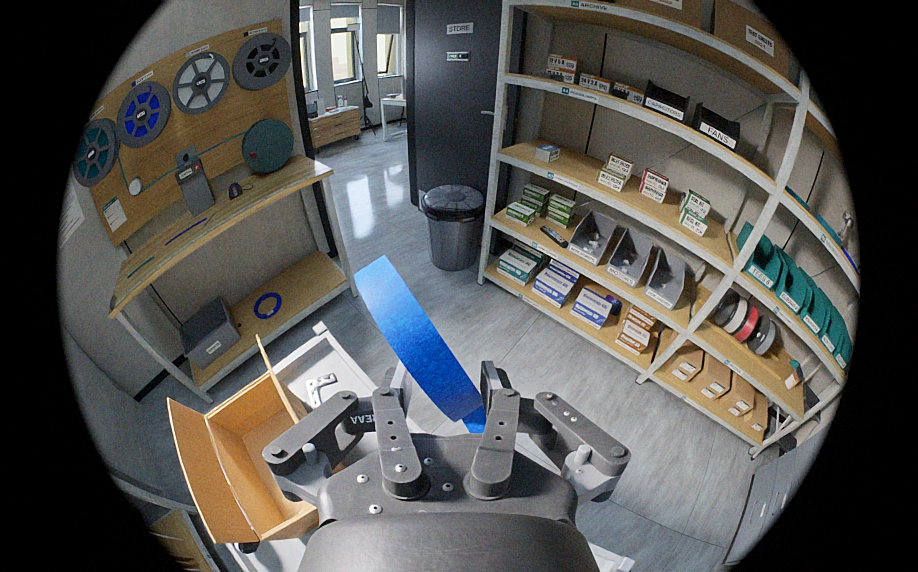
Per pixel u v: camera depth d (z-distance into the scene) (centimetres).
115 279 60.4
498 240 193.5
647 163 110.7
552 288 148.3
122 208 53.8
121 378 66.3
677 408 112.4
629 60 85.5
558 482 6.6
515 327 158.6
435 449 8.6
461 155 176.4
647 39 70.5
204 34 48.9
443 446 8.8
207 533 44.6
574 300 156.2
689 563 38.6
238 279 139.1
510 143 144.5
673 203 98.7
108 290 56.3
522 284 163.4
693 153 89.3
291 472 6.7
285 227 154.1
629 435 106.3
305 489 6.2
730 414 88.9
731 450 81.4
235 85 79.8
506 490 6.5
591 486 6.7
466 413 16.1
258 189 101.7
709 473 76.7
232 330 113.6
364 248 206.6
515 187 178.8
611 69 94.8
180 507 41.2
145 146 54.0
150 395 87.7
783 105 31.6
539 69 119.9
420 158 208.6
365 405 11.6
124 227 58.2
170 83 49.0
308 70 335.7
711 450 86.8
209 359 103.9
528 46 114.3
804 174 41.4
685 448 93.2
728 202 85.6
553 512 5.4
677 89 77.6
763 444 64.4
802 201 36.7
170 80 48.0
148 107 41.0
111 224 49.6
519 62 110.8
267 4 63.5
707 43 35.6
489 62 121.9
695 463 84.6
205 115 75.6
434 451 8.5
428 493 6.4
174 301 101.8
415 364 13.3
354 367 45.5
